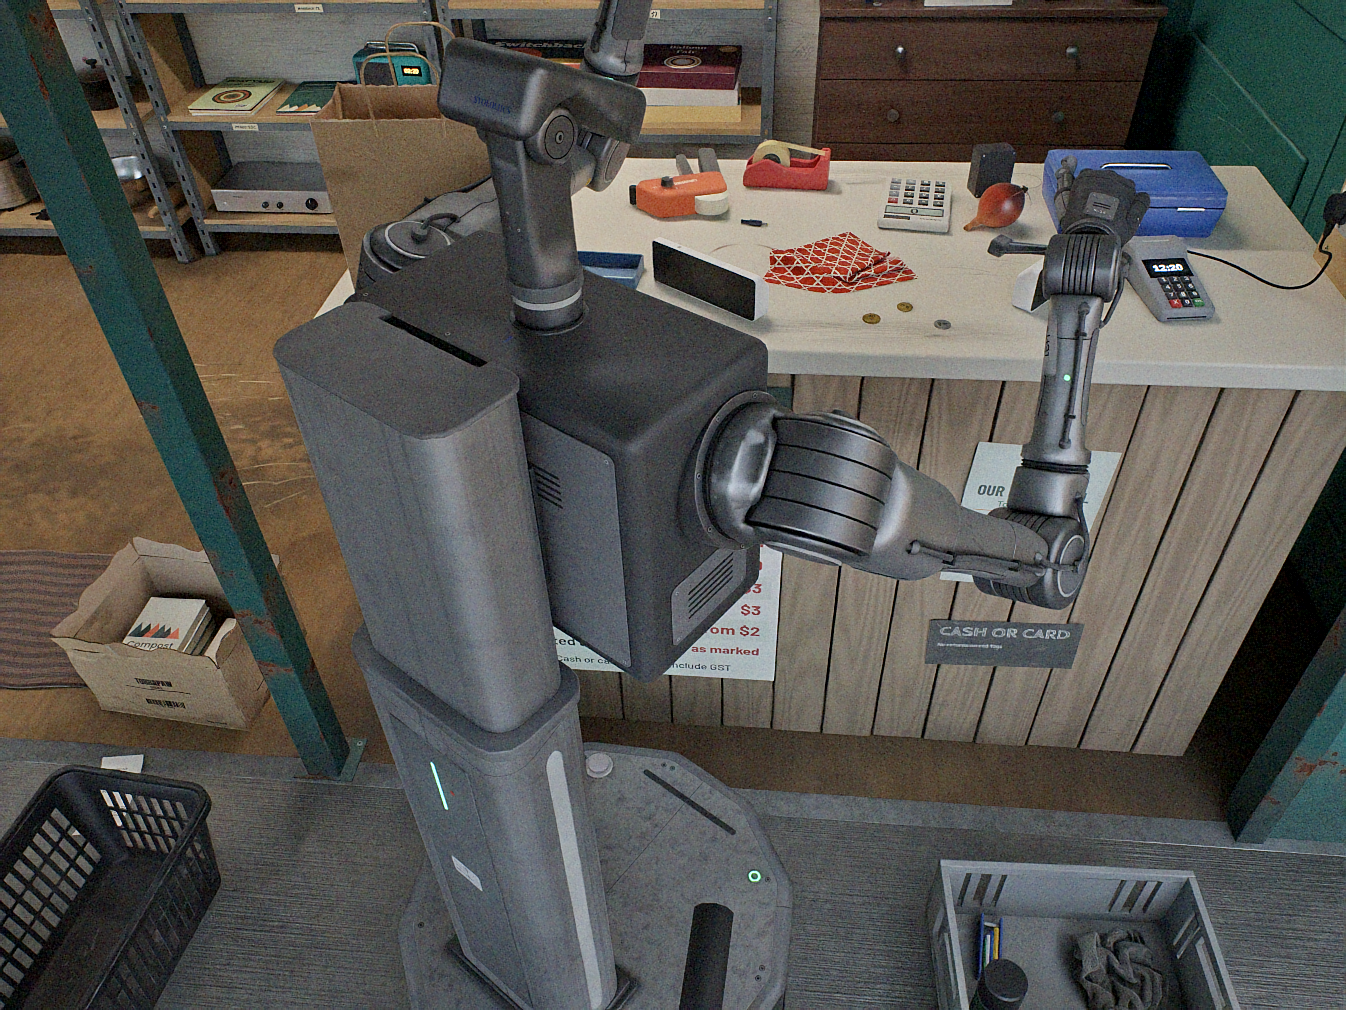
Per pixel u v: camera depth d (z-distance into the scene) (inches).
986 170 68.07
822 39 113.08
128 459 109.22
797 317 58.57
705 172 69.80
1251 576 64.98
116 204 48.96
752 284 56.69
